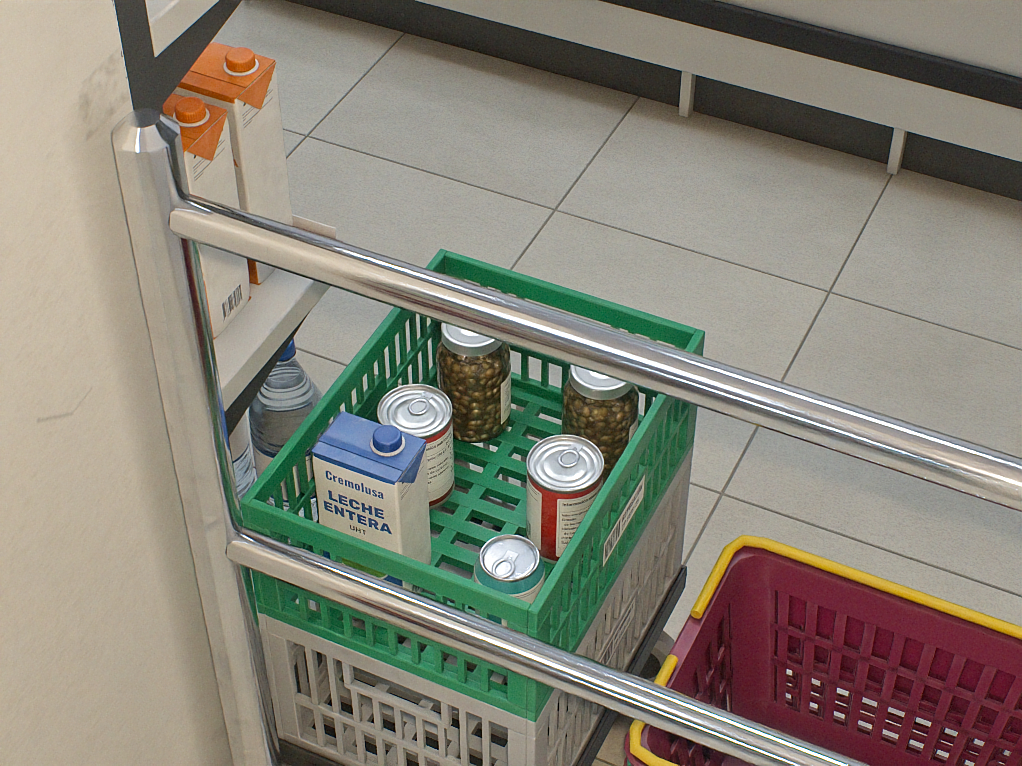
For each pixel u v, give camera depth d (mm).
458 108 2965
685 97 2921
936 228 2739
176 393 1370
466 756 1728
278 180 1690
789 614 1842
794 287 2638
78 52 1207
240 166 1624
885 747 1868
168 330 1323
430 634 1444
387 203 2781
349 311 2598
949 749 1841
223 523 1480
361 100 2982
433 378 1944
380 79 3026
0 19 1120
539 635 1547
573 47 2985
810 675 1863
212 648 1610
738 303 2612
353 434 1624
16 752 1419
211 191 1575
